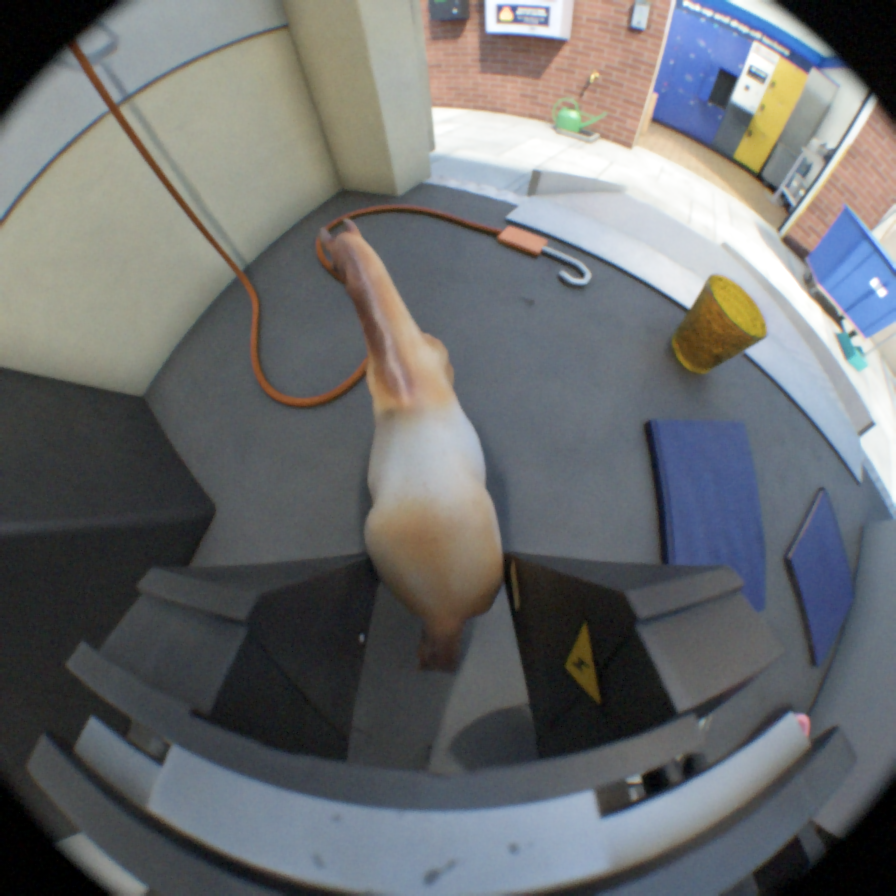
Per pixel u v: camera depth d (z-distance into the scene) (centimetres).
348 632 7.2
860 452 18.0
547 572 6.8
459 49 119.2
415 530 9.3
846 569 14.1
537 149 142.0
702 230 112.4
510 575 10.7
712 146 175.0
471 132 156.8
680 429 21.3
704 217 117.5
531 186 32.6
